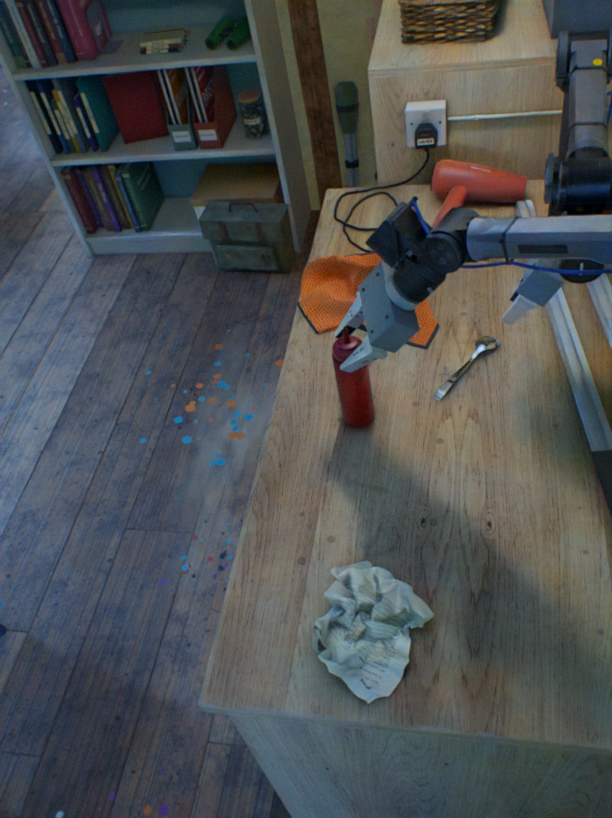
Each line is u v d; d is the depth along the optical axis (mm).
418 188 1745
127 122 2890
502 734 932
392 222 996
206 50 2592
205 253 3180
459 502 1163
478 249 943
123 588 2152
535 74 1562
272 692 1008
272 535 1173
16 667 2037
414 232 1013
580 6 1524
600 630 999
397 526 1151
